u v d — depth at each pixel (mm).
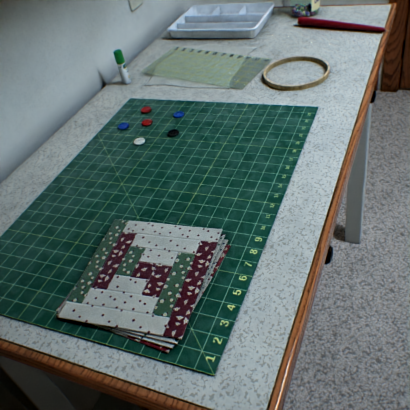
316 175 778
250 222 715
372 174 2125
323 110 926
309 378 1449
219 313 598
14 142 959
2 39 897
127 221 745
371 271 1718
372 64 1036
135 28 1299
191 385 533
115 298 633
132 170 873
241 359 547
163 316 597
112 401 1264
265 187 772
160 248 687
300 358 1505
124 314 610
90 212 799
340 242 1849
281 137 874
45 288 681
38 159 965
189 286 624
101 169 893
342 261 1775
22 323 643
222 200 765
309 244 665
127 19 1258
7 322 649
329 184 756
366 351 1486
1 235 796
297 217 711
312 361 1490
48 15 996
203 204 765
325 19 1272
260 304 601
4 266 732
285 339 557
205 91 1070
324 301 1653
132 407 1242
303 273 628
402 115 2438
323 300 1657
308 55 1123
